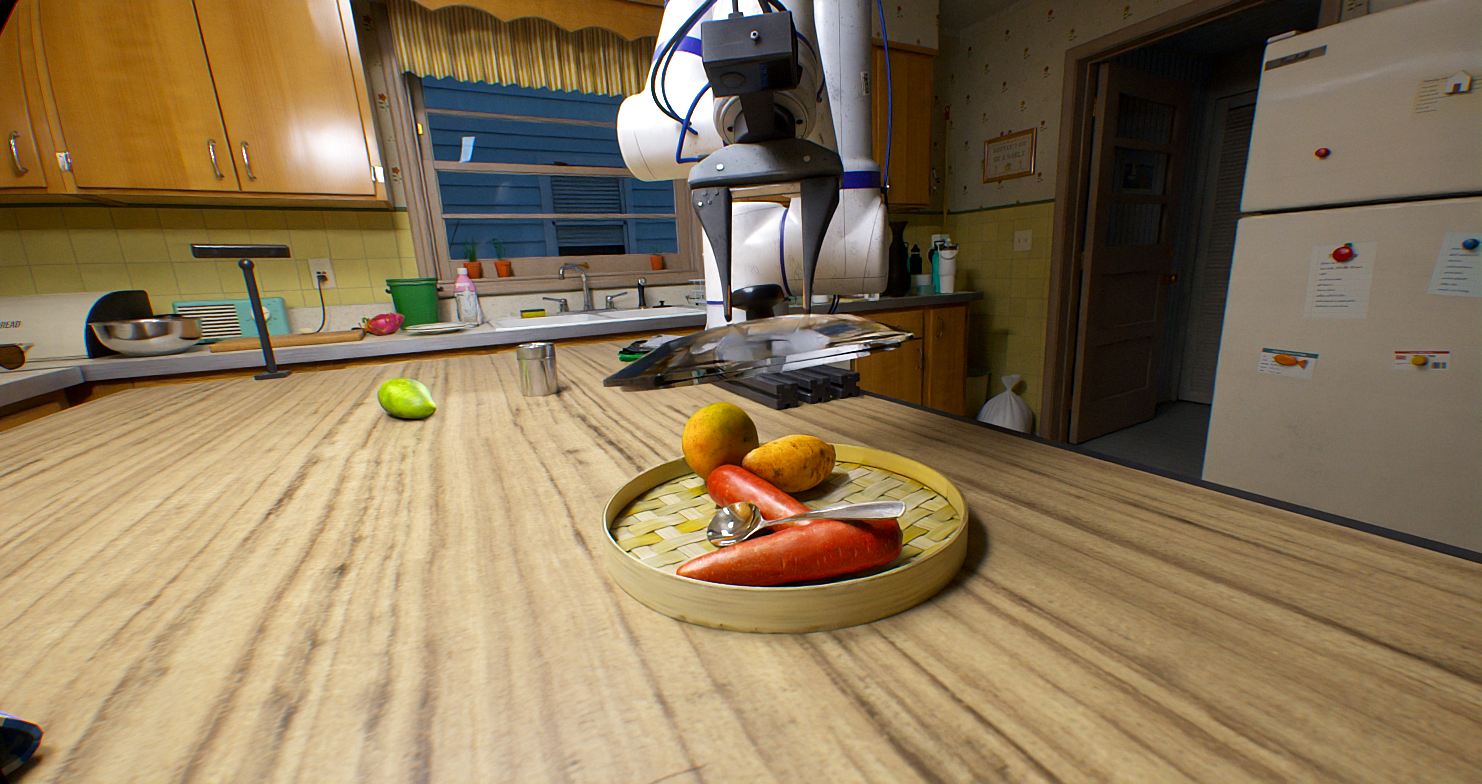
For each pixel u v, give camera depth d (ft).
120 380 5.052
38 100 5.133
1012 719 0.905
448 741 0.910
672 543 1.499
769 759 0.850
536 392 3.509
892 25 9.168
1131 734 0.869
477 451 2.445
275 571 1.485
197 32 5.498
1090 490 1.767
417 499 1.931
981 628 1.131
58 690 1.077
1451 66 4.539
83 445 2.840
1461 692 0.930
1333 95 5.146
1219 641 1.067
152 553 1.626
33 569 1.564
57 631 1.269
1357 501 5.383
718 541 1.498
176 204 6.419
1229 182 12.423
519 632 1.181
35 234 5.971
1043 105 9.929
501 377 4.264
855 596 1.141
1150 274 11.374
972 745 0.860
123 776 0.880
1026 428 10.498
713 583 1.154
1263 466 5.957
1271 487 5.925
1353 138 5.074
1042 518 1.593
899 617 1.178
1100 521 1.560
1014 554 1.407
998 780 0.801
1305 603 1.173
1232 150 12.271
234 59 5.646
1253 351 5.889
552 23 6.974
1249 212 5.839
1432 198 4.899
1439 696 0.925
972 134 11.296
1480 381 4.649
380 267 7.397
